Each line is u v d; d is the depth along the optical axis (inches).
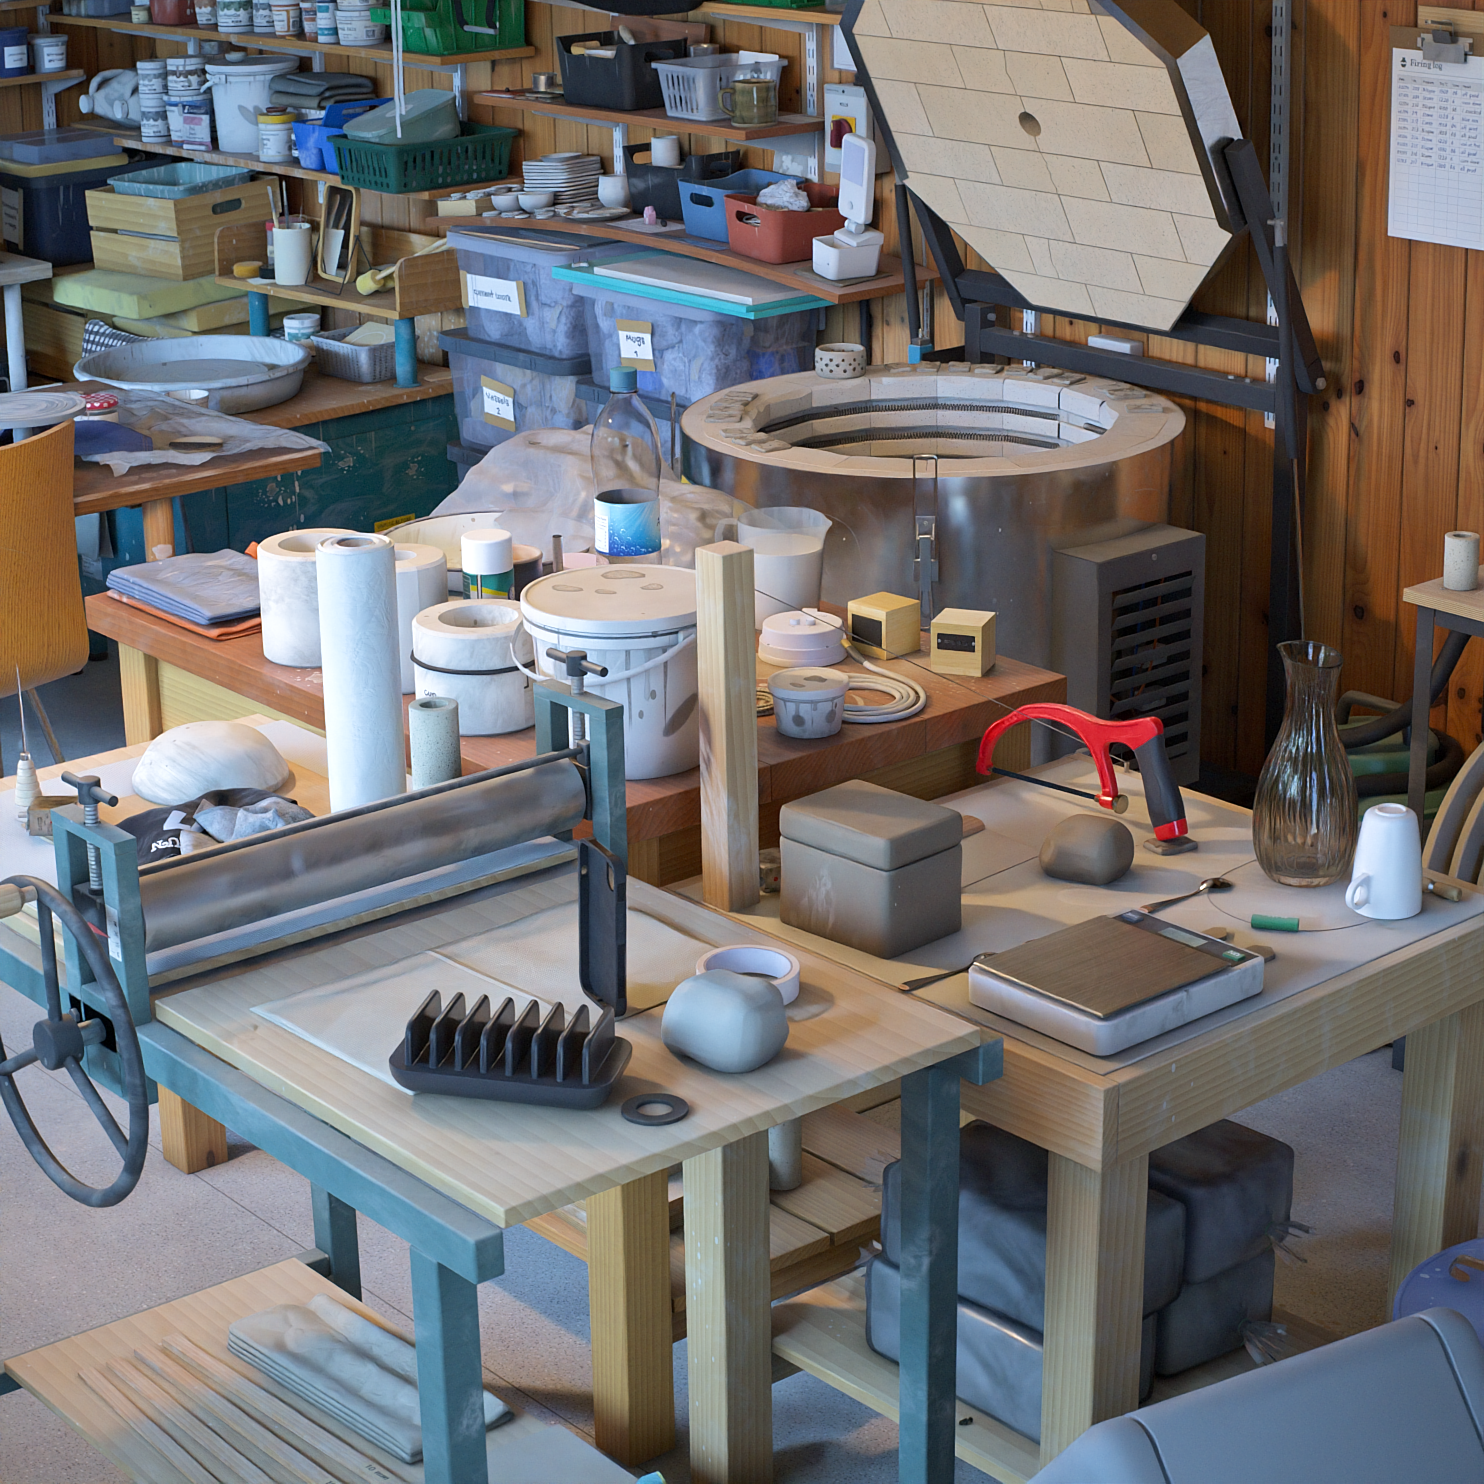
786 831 127.05
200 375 259.91
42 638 199.27
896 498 183.44
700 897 131.44
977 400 209.05
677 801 133.59
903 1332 113.86
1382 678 200.43
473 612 144.24
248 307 282.28
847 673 147.89
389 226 279.84
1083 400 202.87
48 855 124.02
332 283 270.75
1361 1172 169.27
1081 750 186.00
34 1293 159.26
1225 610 210.14
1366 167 192.61
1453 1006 126.26
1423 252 190.51
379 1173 99.31
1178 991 117.12
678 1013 104.78
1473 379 189.57
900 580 184.89
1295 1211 165.18
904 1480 115.69
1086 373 215.77
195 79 285.20
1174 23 184.48
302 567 149.94
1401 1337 87.08
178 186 279.10
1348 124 192.96
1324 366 198.80
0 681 197.53
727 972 105.72
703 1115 101.38
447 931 116.97
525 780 121.59
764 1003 104.08
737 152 237.82
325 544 123.10
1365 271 194.49
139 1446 129.83
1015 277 210.06
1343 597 201.77
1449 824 175.13
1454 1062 128.91
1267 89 197.51
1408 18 187.43
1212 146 187.07
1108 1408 118.74
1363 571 199.85
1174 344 208.70
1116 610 189.03
